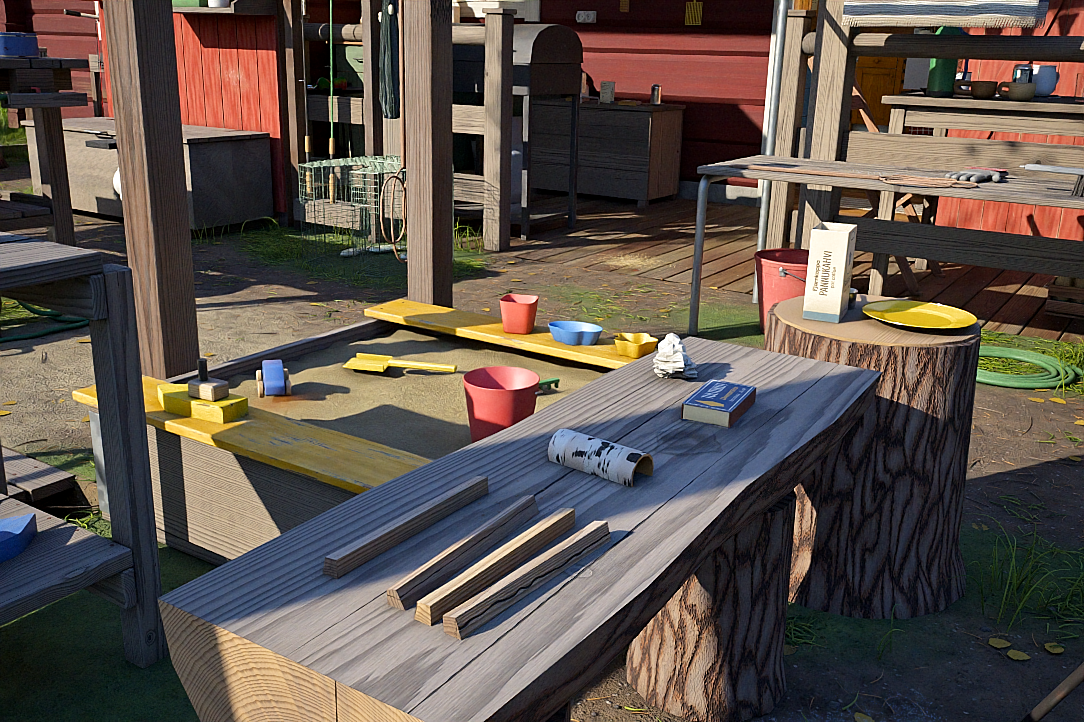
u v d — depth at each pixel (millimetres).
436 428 1947
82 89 8367
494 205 4630
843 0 3595
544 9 6707
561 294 3925
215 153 4752
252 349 3139
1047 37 3322
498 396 1751
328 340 2427
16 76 3203
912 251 3718
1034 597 1819
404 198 2876
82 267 1330
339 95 5488
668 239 5103
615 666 1591
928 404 1660
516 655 793
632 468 1095
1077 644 1686
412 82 2714
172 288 2119
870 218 3781
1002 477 2341
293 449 1686
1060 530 2077
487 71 4482
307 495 1666
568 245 4884
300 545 955
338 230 5060
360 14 7301
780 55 3603
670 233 5269
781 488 1231
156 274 2082
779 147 3857
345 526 995
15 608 1340
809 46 3718
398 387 2145
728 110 6193
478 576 878
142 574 1509
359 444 1714
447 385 2185
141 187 2041
